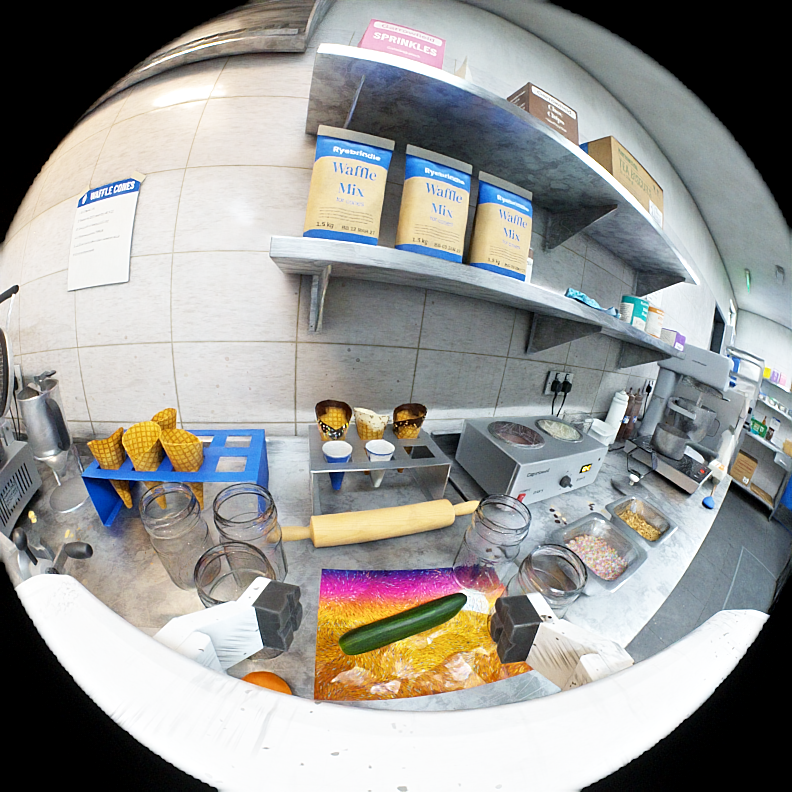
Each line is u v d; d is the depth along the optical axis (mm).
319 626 298
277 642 61
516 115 292
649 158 713
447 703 211
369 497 586
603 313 506
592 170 374
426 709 203
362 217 379
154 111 246
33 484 250
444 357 746
